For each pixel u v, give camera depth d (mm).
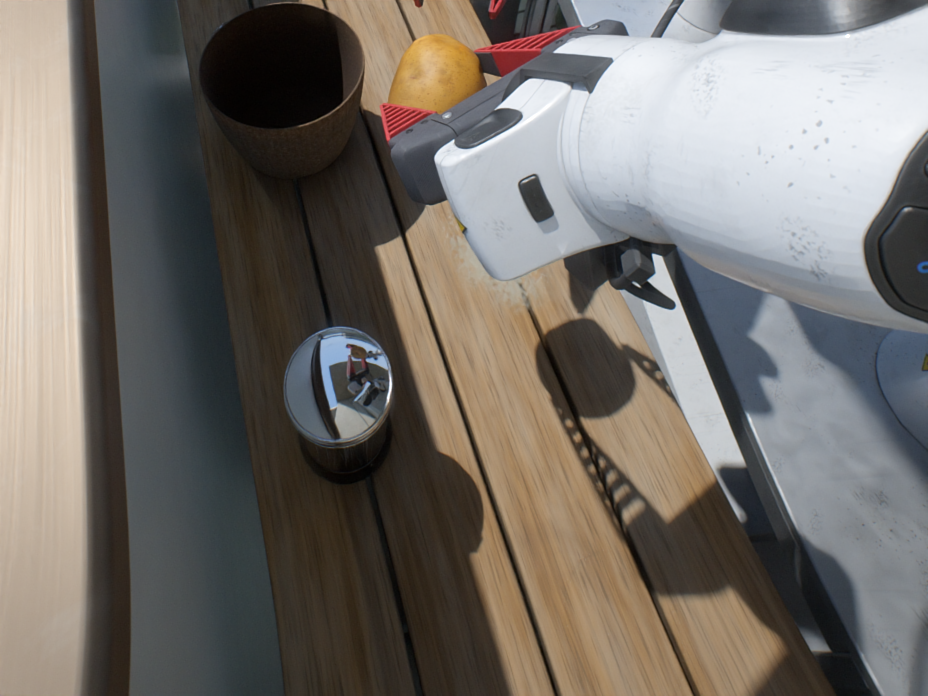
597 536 590
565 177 322
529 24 1382
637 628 557
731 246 247
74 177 326
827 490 733
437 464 621
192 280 819
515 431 637
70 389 271
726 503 606
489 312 701
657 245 330
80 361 277
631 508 603
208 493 625
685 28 1110
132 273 521
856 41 250
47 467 255
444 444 631
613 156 296
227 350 1014
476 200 322
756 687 545
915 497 735
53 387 271
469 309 703
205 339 819
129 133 632
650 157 273
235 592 653
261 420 641
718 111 252
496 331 690
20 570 238
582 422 643
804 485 734
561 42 444
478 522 595
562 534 591
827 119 221
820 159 217
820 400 782
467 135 335
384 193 779
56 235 309
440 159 327
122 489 269
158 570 419
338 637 551
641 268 308
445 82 508
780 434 761
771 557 1082
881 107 214
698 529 595
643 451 629
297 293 711
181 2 953
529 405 651
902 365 775
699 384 1128
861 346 818
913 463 751
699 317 855
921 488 739
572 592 568
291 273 724
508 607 562
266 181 787
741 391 787
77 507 248
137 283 530
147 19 947
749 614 566
